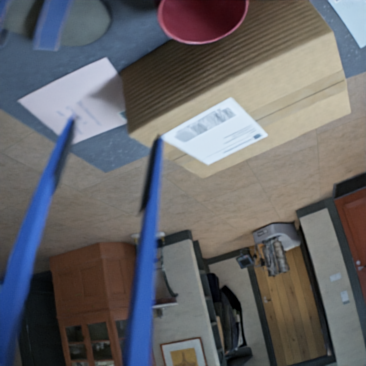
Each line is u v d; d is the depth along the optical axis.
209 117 0.385
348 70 0.518
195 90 0.353
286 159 2.723
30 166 2.009
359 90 1.960
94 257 3.721
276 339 4.955
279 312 5.113
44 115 0.474
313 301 4.945
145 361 0.091
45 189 0.114
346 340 3.390
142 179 2.515
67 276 3.815
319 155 2.795
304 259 5.265
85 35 0.345
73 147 0.574
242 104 0.375
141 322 0.099
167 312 3.687
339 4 0.374
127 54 0.409
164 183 2.657
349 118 2.286
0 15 0.243
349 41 0.449
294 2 0.318
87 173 2.257
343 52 0.472
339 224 3.941
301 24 0.305
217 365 3.251
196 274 3.725
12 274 0.094
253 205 3.652
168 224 3.631
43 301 5.095
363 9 0.383
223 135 0.428
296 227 5.275
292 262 5.333
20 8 0.287
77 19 0.323
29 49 0.357
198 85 0.352
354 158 3.054
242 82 0.338
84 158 0.615
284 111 0.404
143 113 0.383
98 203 2.752
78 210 2.804
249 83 0.342
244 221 4.171
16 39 0.336
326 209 4.105
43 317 4.927
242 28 0.344
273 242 4.549
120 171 2.331
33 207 0.109
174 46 0.392
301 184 3.380
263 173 2.889
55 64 0.392
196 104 0.359
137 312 0.100
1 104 0.427
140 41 0.394
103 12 0.321
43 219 0.120
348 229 4.040
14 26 0.304
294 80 0.349
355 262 3.850
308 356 4.618
